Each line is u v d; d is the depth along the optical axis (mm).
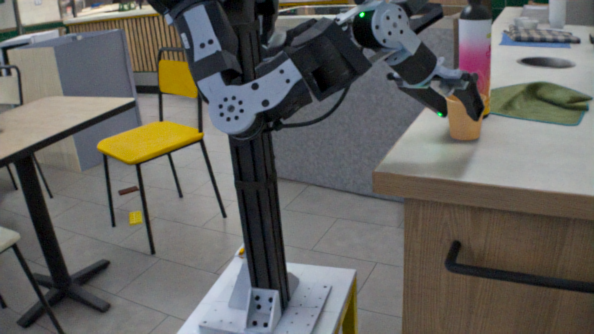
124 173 3189
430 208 647
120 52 3456
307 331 974
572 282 526
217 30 632
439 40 2048
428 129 783
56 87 3097
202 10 631
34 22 6100
